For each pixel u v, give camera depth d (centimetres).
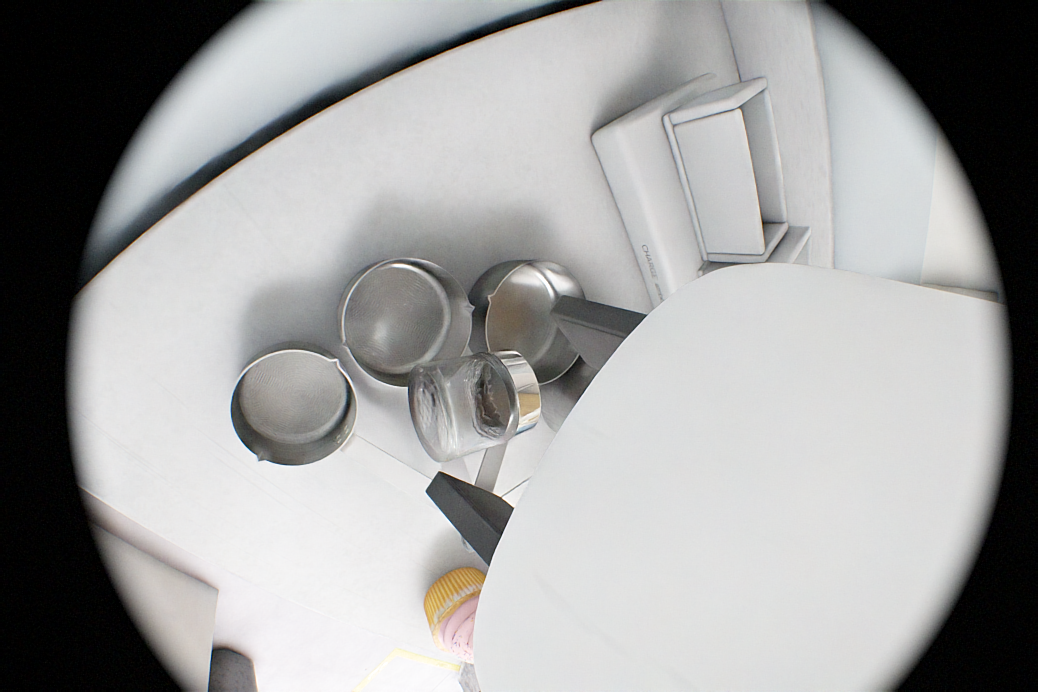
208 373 13.4
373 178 15.5
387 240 16.8
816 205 34.1
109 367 10.9
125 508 12.1
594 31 19.8
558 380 23.2
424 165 16.7
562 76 19.5
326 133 13.7
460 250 19.2
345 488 18.7
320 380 16.5
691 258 27.2
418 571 23.1
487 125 17.9
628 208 24.0
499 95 17.8
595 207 23.9
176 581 75.4
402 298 18.0
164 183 10.7
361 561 20.3
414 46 15.1
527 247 21.6
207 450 14.0
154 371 12.0
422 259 15.3
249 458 15.3
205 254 12.3
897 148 25.4
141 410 12.0
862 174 29.5
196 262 12.1
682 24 24.0
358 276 14.7
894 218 29.8
